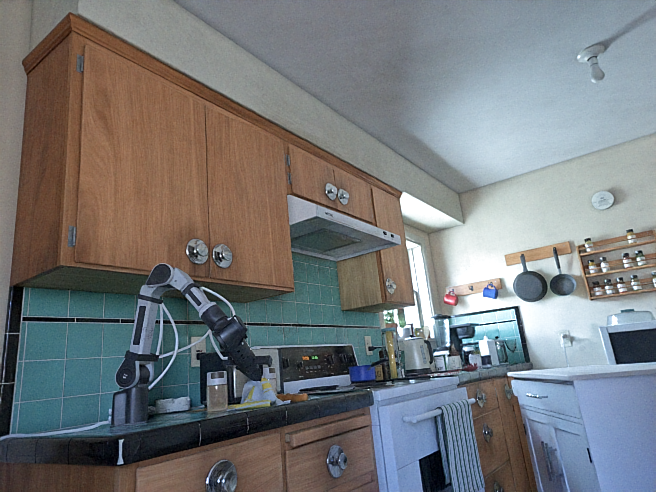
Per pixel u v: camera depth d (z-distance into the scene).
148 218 1.397
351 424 1.443
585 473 1.708
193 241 1.509
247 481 1.095
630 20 2.051
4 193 1.385
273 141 2.005
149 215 1.402
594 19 2.017
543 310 3.407
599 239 3.269
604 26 2.068
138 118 1.457
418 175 3.282
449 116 2.675
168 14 1.649
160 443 0.922
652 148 3.175
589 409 1.664
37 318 1.365
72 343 1.426
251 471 1.111
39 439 1.048
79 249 1.207
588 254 3.249
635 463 1.609
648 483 1.591
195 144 1.627
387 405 1.590
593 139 3.178
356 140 2.617
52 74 1.400
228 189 1.706
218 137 1.730
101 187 1.298
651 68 2.427
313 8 1.785
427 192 3.347
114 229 1.299
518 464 2.662
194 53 1.708
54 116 1.342
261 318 2.110
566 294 3.307
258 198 1.832
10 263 1.352
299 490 1.223
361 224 2.180
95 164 1.301
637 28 2.108
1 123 1.427
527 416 2.237
